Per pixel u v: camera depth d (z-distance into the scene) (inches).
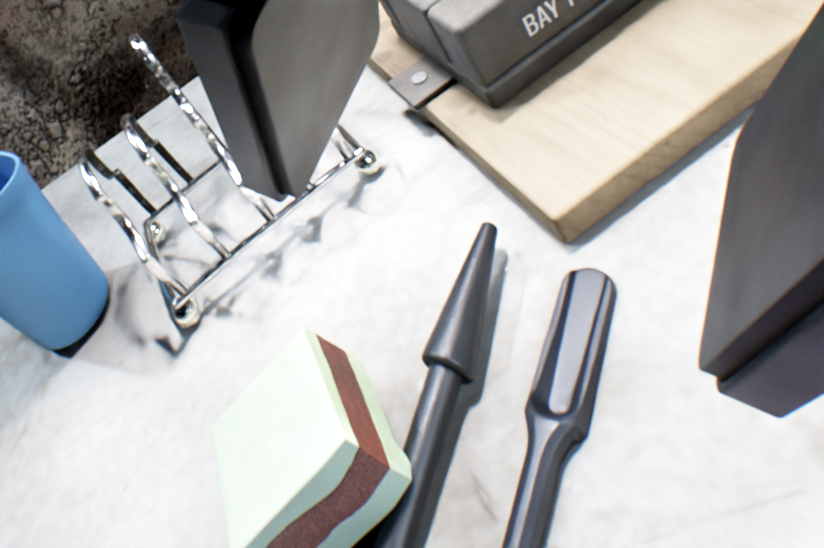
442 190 13.70
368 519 9.45
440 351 10.51
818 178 2.27
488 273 11.34
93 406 14.16
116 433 13.39
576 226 11.43
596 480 9.03
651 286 10.43
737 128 11.56
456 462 10.02
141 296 15.80
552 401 9.92
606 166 11.44
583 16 13.41
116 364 14.68
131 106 41.80
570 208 11.27
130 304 15.79
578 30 13.39
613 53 13.10
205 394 13.02
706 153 11.52
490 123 13.36
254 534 9.19
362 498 9.33
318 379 9.96
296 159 3.60
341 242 14.02
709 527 8.16
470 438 10.16
